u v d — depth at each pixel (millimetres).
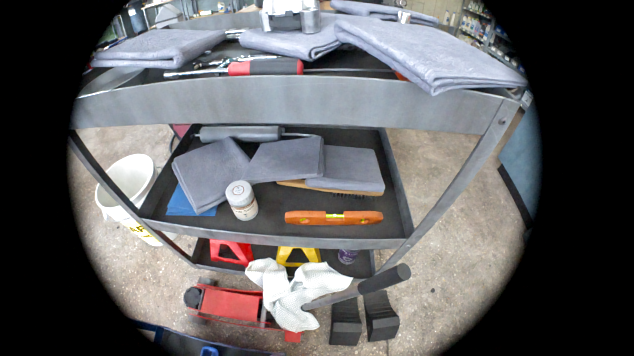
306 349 633
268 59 272
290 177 490
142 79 287
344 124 220
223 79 190
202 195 517
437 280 784
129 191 889
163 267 831
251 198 480
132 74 322
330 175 534
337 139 725
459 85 161
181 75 293
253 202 490
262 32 366
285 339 614
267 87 195
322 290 647
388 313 663
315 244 451
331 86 190
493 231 913
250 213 498
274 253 787
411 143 1409
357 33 222
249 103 208
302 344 646
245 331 675
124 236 919
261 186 589
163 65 272
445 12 2672
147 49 289
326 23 357
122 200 390
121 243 889
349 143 710
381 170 625
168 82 192
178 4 4861
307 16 297
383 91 189
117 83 301
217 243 693
